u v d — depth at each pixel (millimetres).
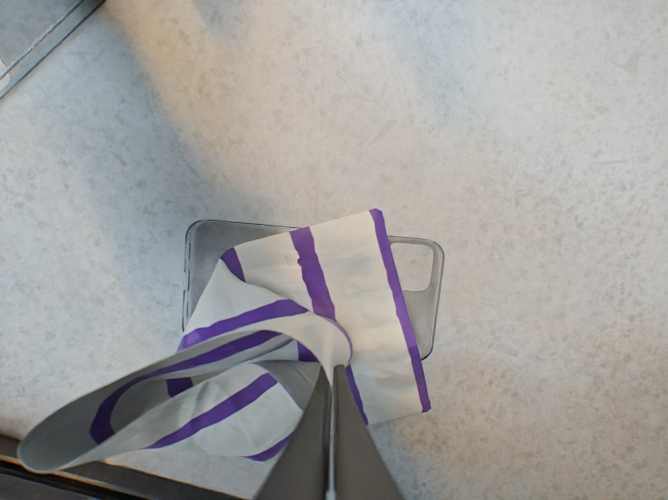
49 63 188
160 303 205
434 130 195
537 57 192
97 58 188
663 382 216
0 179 195
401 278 205
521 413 217
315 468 95
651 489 225
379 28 189
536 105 195
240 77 190
